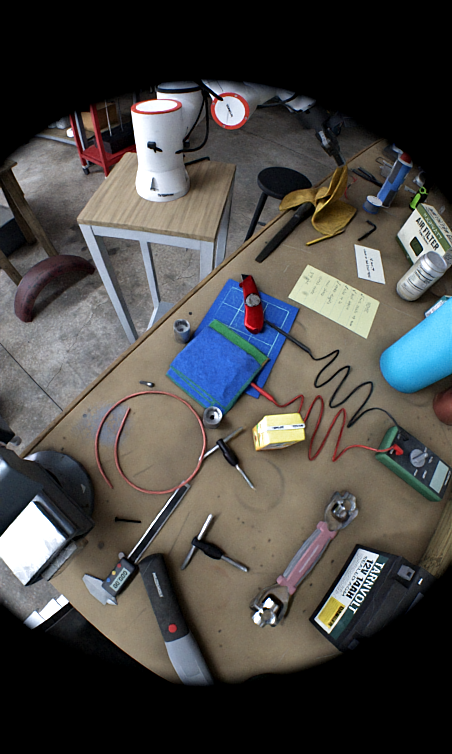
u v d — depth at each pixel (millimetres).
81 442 460
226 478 450
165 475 447
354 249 675
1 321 1572
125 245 1842
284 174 1266
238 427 484
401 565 302
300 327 571
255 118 2800
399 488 453
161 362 525
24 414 1364
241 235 1928
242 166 2305
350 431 490
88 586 374
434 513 437
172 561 399
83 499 406
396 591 277
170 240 649
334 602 352
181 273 1762
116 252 1813
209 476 450
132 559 394
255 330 543
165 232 627
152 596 351
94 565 389
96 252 729
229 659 345
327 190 683
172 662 319
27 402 1389
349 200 764
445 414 485
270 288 606
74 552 310
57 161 2291
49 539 285
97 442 459
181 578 390
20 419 1353
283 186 1221
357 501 443
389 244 696
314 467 463
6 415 1356
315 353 548
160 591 354
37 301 1636
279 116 2889
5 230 1631
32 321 1579
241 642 357
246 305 565
